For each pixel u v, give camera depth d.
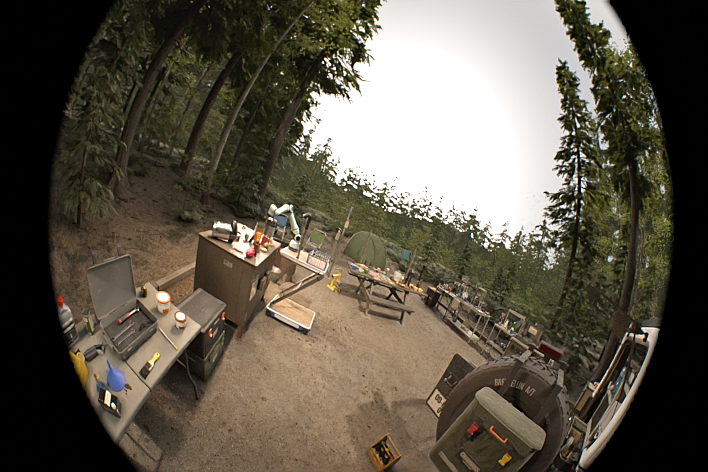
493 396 0.448
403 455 0.927
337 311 3.514
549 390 0.274
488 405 0.404
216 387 0.897
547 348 0.469
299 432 0.944
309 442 0.885
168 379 0.575
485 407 0.405
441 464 0.374
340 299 4.120
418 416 1.476
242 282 1.599
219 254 1.527
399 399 1.729
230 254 1.557
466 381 0.675
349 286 5.221
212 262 1.511
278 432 0.856
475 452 0.305
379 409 1.507
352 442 1.012
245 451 0.538
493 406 0.390
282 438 0.818
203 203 4.591
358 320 3.496
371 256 8.803
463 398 0.631
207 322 0.976
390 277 4.615
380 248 9.217
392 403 1.640
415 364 2.592
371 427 1.236
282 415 1.040
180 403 0.501
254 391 1.125
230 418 0.726
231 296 1.576
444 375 1.050
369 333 3.164
